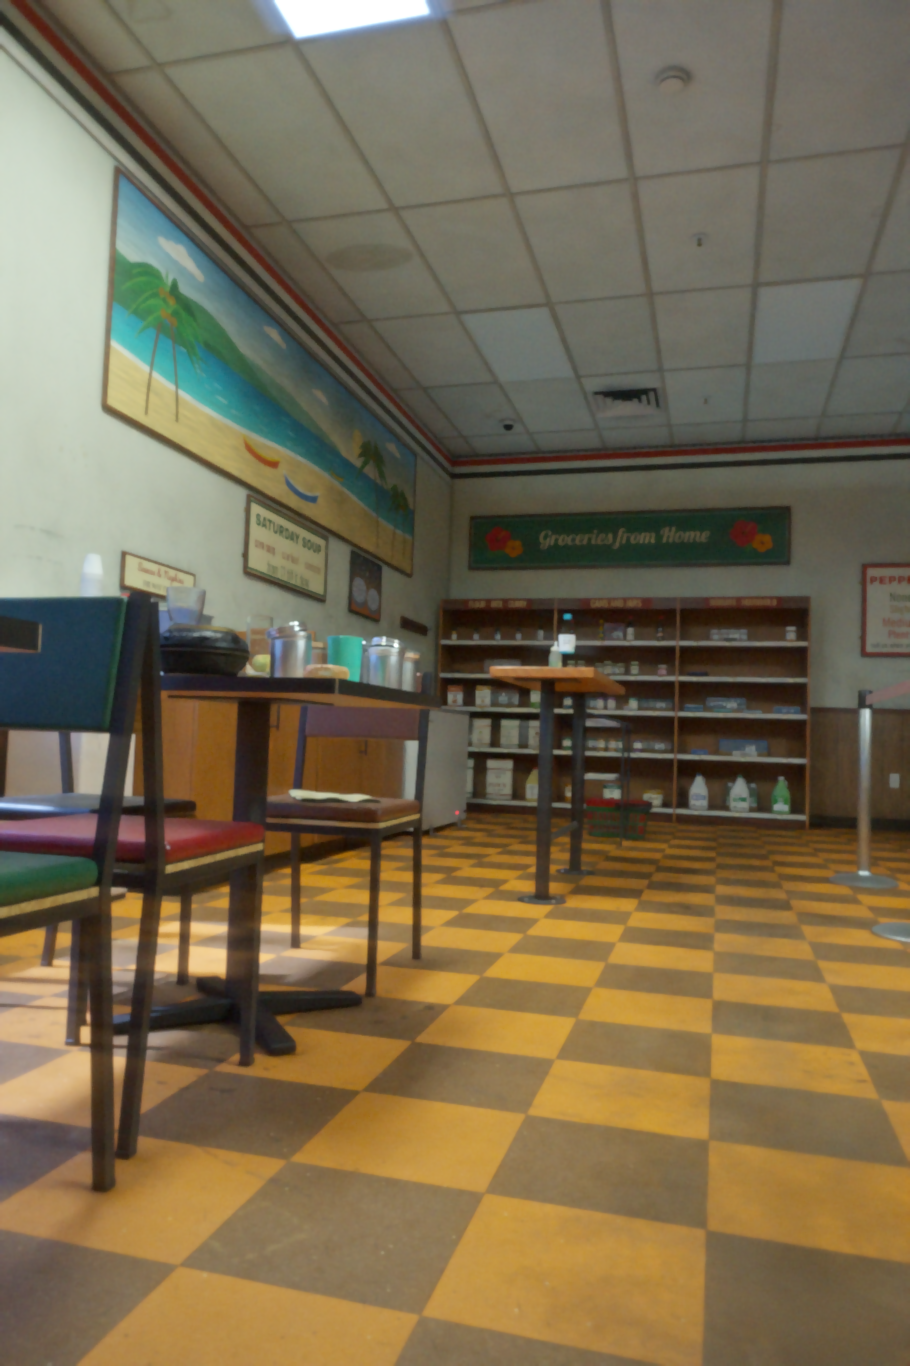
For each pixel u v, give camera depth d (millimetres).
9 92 3485
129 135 4186
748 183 4624
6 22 3465
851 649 8160
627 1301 1107
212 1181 1368
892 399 7378
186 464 4675
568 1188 1383
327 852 5167
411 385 7416
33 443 3637
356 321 6298
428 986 2484
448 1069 1865
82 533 3925
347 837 5442
